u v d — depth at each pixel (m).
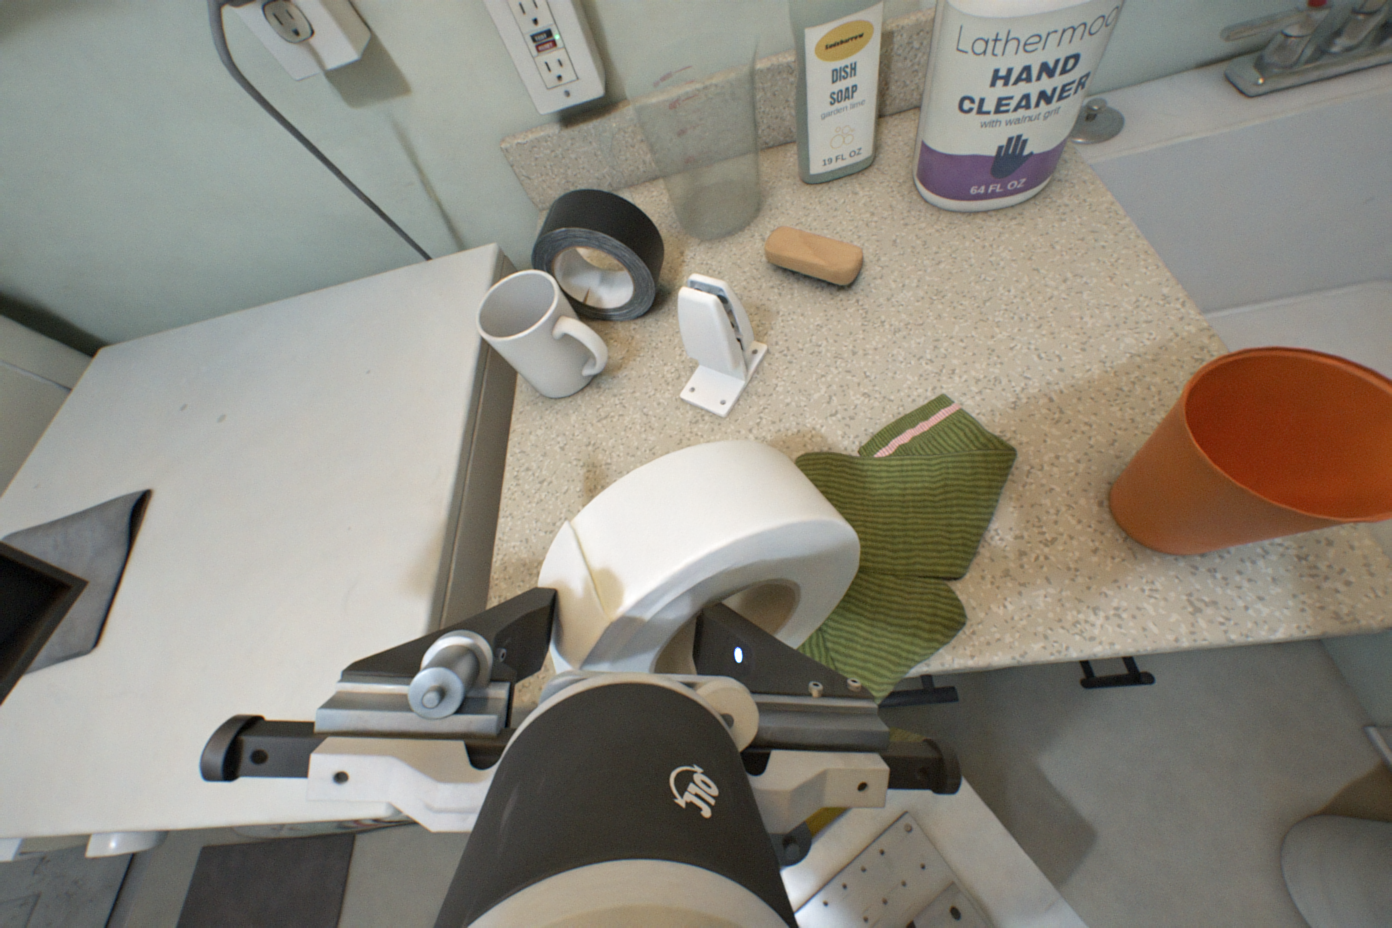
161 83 0.513
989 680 1.053
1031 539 0.335
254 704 0.402
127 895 1.257
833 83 0.458
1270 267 0.678
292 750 0.110
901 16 0.504
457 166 0.610
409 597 0.414
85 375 0.705
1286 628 0.283
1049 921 0.550
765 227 0.537
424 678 0.111
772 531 0.191
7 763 0.430
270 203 0.634
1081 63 0.366
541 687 0.365
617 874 0.059
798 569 0.223
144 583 0.492
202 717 0.407
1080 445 0.356
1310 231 0.632
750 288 0.501
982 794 0.970
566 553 0.204
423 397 0.523
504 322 0.465
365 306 0.624
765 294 0.492
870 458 0.379
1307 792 0.872
